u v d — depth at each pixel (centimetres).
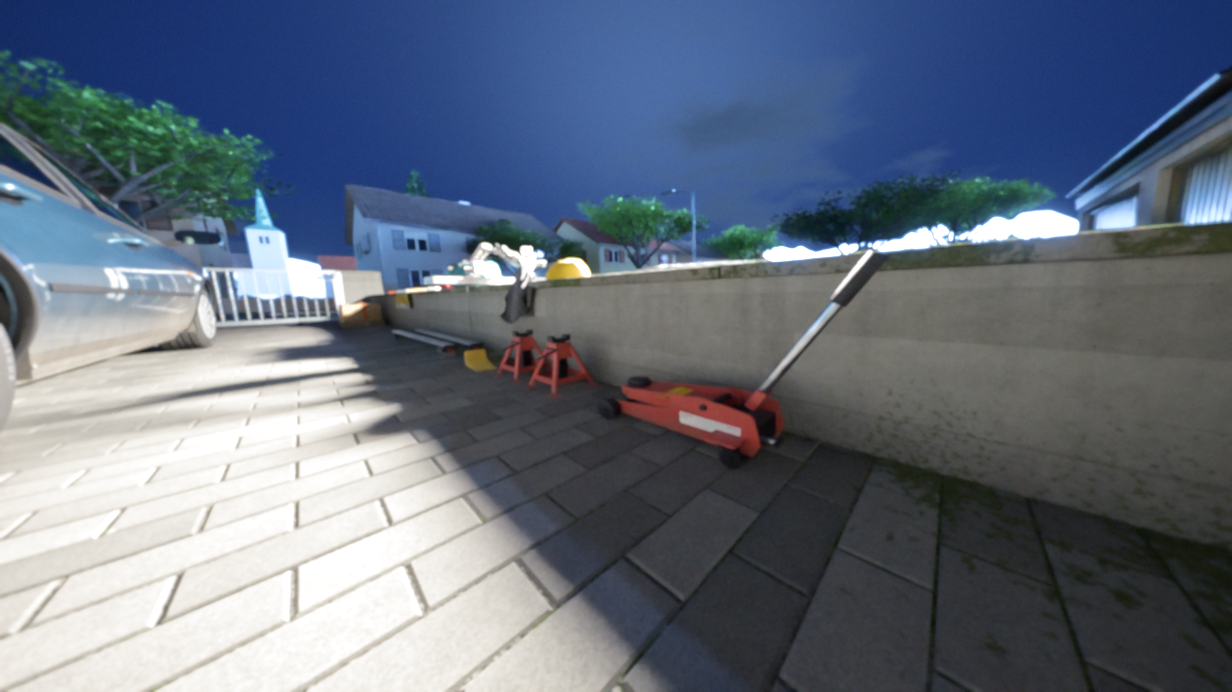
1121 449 46.0
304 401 110.5
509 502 54.0
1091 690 27.6
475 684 28.7
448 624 34.1
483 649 31.6
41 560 43.8
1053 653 30.2
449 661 30.7
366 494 57.1
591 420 88.9
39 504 56.2
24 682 29.9
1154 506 44.7
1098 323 46.0
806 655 30.4
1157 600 34.9
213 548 45.3
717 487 56.9
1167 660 29.4
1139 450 45.0
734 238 4266.4
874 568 39.7
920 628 32.6
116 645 32.7
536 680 29.0
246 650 32.0
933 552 42.0
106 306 119.7
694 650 31.1
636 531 46.8
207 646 32.4
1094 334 46.4
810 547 43.2
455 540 45.8
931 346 58.7
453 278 163.3
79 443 80.7
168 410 104.2
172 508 54.4
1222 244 37.9
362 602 36.7
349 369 159.6
